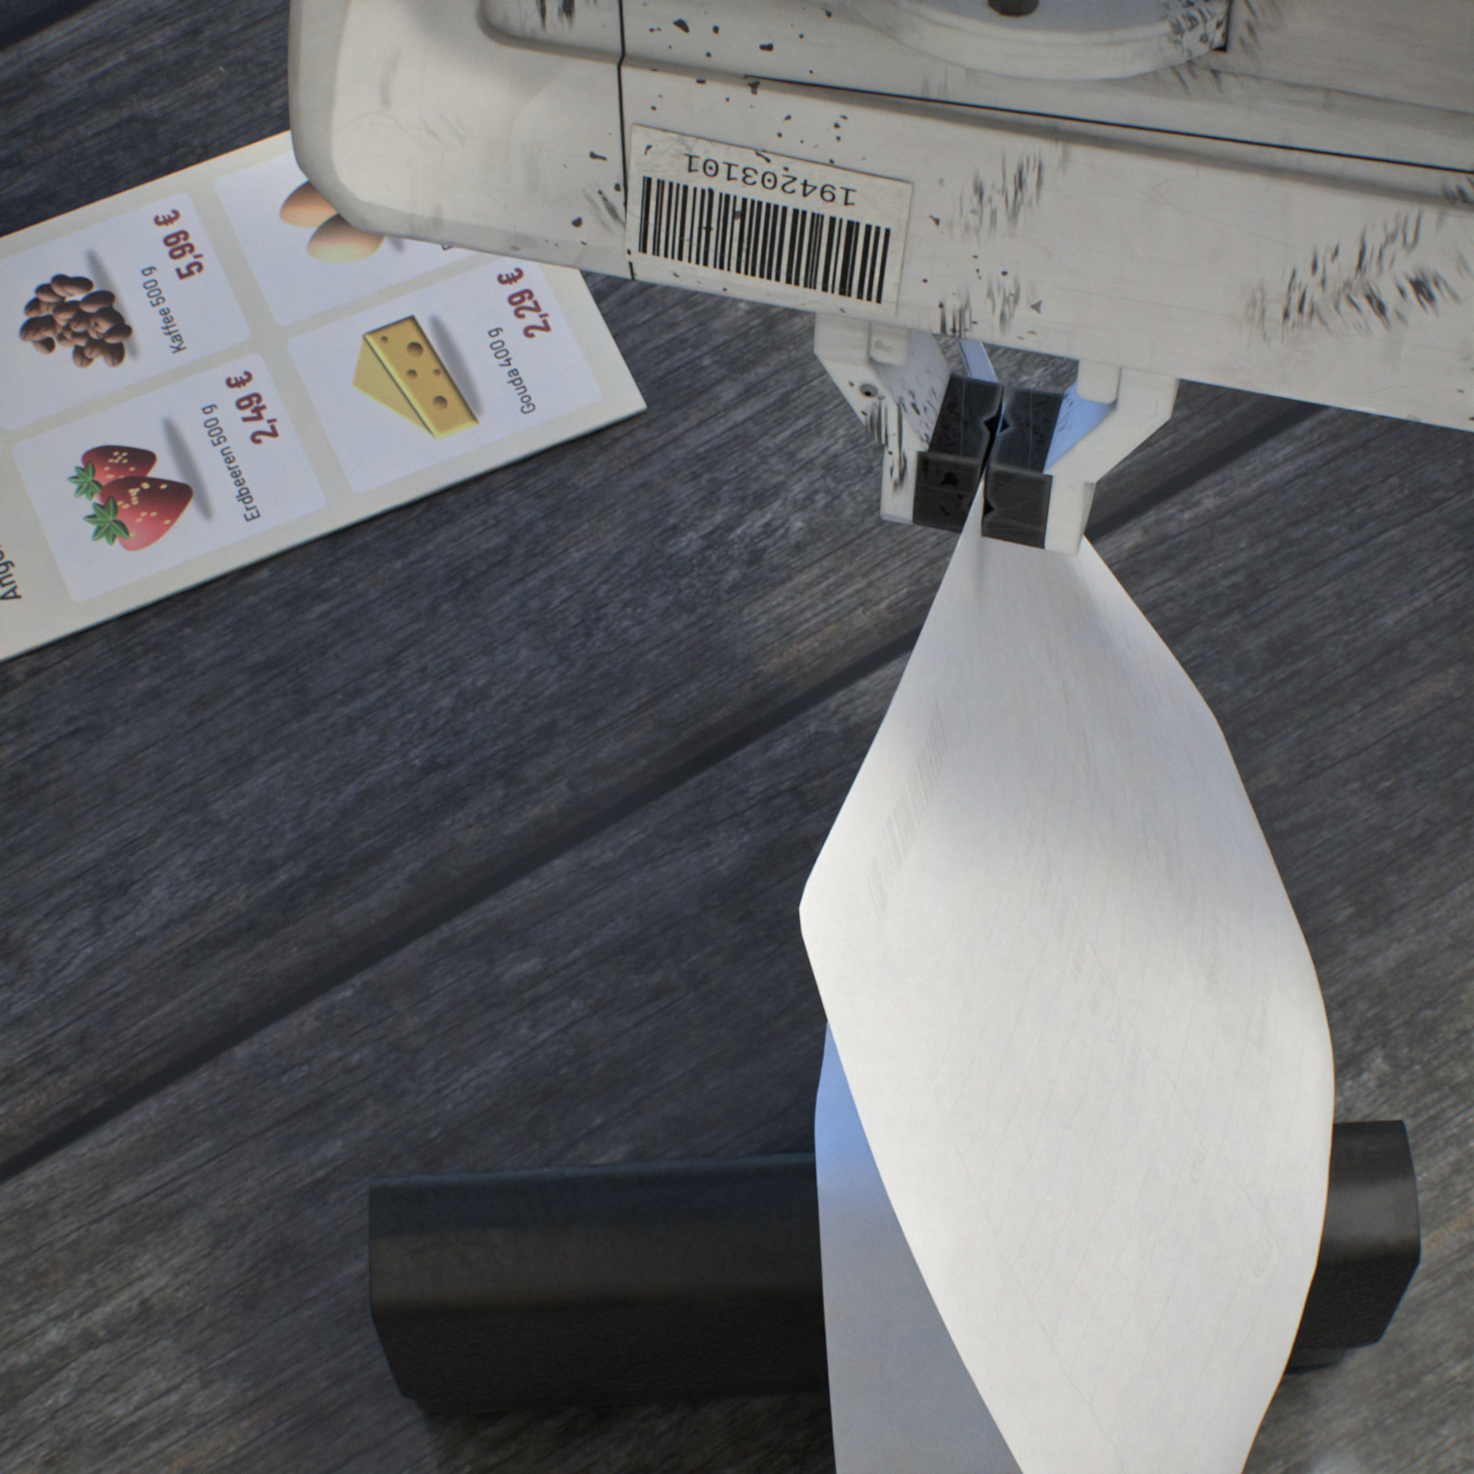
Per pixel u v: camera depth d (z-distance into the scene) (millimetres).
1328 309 495
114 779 815
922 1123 534
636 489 844
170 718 821
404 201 520
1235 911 656
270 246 869
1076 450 536
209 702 823
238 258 868
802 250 509
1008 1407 559
